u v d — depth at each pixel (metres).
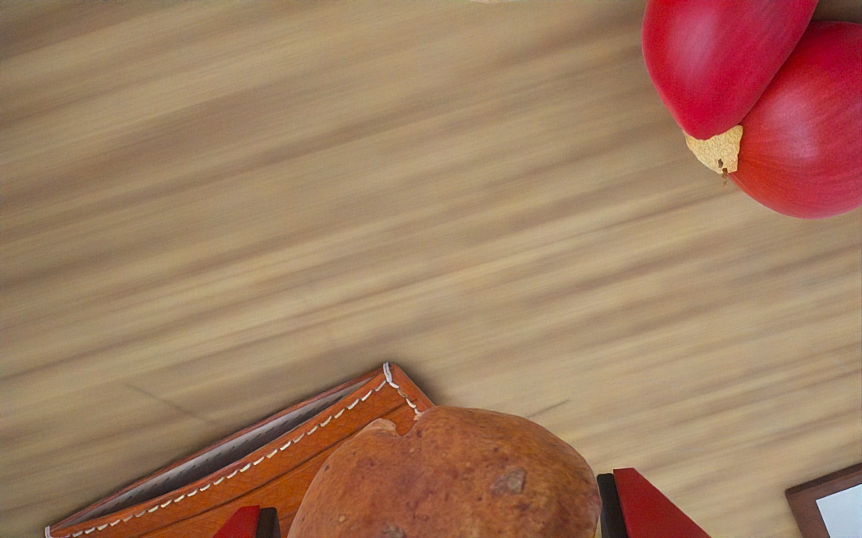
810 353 0.472
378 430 0.223
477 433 0.216
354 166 0.404
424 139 0.402
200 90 0.383
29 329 0.422
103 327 0.425
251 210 0.408
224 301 0.426
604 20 0.388
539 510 0.208
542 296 0.442
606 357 0.460
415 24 0.380
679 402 0.477
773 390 0.480
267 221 0.411
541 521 0.207
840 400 0.487
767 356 0.470
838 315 0.464
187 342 0.433
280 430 0.456
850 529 0.521
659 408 0.477
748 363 0.471
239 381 0.445
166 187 0.400
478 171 0.411
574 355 0.458
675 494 0.503
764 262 0.446
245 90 0.385
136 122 0.386
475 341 0.449
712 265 0.444
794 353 0.471
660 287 0.446
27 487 0.459
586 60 0.394
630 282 0.443
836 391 0.484
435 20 0.381
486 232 0.424
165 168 0.396
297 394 0.452
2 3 0.359
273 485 0.461
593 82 0.399
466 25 0.383
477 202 0.418
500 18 0.383
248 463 0.451
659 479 0.498
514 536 0.206
